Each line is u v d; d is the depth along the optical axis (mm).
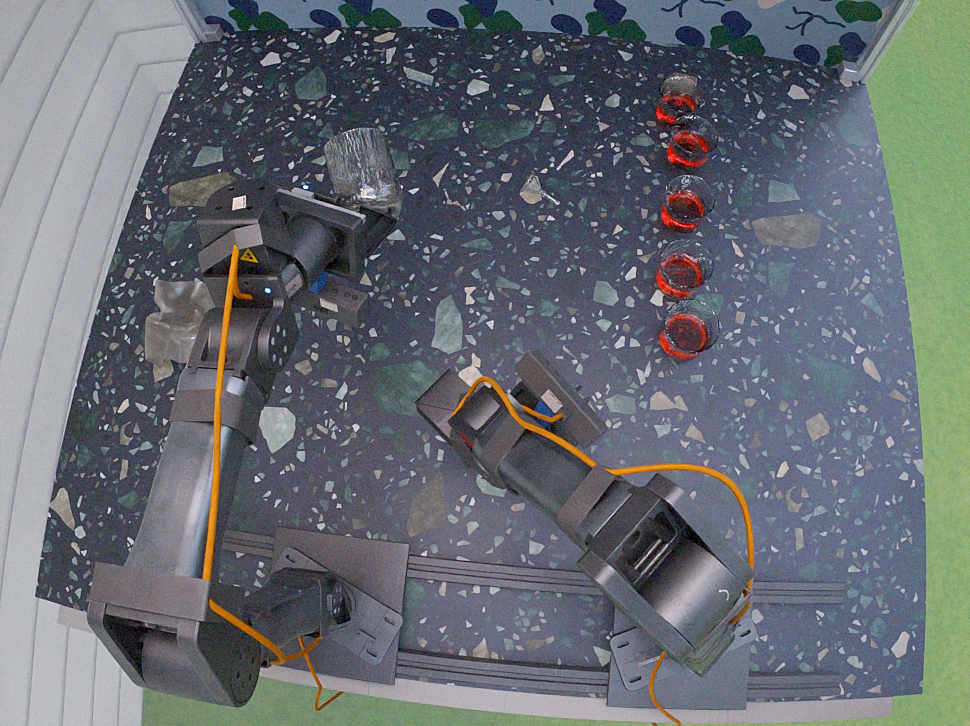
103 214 1275
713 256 960
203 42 1140
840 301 933
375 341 929
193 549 384
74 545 838
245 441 460
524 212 991
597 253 966
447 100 1067
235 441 443
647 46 1100
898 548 811
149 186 1033
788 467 855
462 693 776
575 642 792
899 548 811
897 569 802
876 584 797
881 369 896
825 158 1017
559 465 489
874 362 900
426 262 967
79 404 909
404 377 911
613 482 447
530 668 755
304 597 602
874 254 957
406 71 1091
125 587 357
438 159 1027
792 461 858
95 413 904
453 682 779
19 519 1025
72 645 1154
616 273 954
